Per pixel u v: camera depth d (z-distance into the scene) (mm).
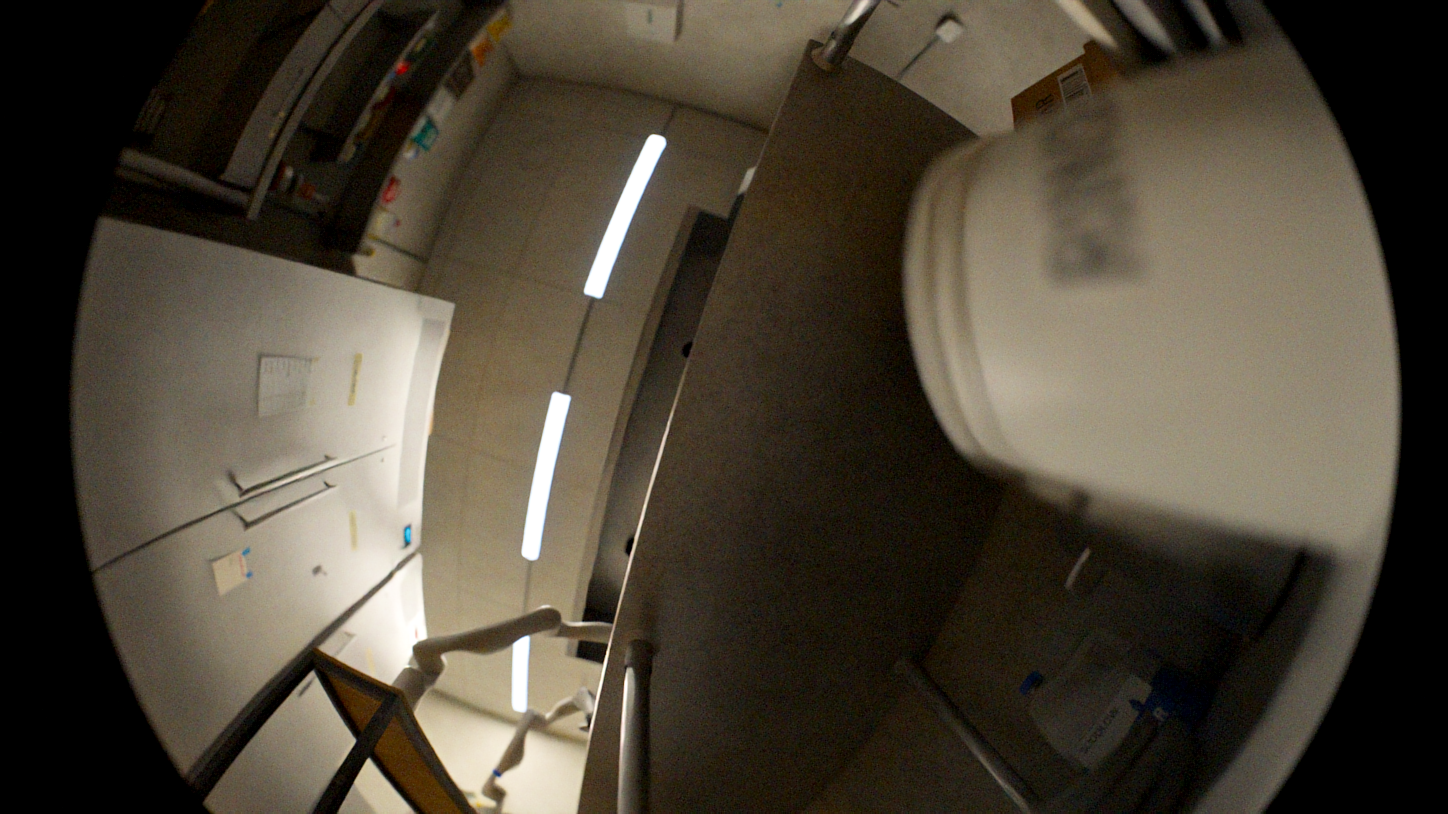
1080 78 250
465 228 1979
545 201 2071
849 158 558
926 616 703
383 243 1425
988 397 149
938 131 582
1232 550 88
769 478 594
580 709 1128
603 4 1191
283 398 549
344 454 885
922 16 907
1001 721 447
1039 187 95
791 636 642
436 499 2139
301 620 568
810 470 605
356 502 975
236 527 345
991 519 704
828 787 755
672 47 1550
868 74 543
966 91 1237
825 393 595
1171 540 152
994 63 971
